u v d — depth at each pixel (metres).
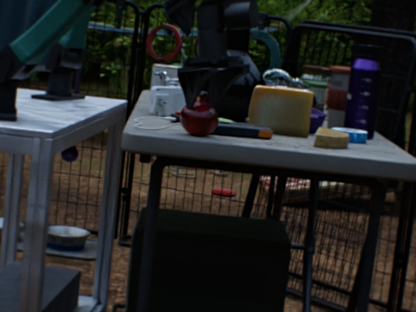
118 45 10.351
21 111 2.754
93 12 11.237
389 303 4.268
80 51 3.147
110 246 3.372
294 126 2.645
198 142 2.385
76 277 3.229
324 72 3.457
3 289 2.977
